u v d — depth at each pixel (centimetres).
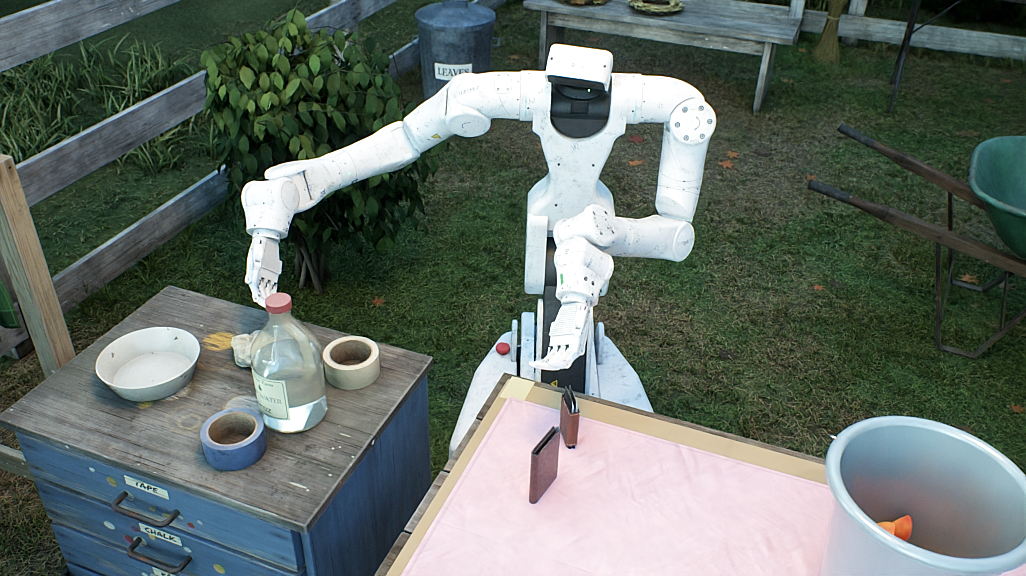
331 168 190.7
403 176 292.6
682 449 167.1
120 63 505.7
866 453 136.7
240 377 169.4
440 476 160.4
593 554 146.3
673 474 161.7
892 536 116.3
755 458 165.7
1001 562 113.3
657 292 342.0
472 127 187.1
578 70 173.7
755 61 558.7
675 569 144.2
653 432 170.9
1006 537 126.6
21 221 165.9
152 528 158.6
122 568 171.2
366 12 457.2
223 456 147.4
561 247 167.7
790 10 579.3
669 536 149.8
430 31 446.7
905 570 118.8
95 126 306.6
